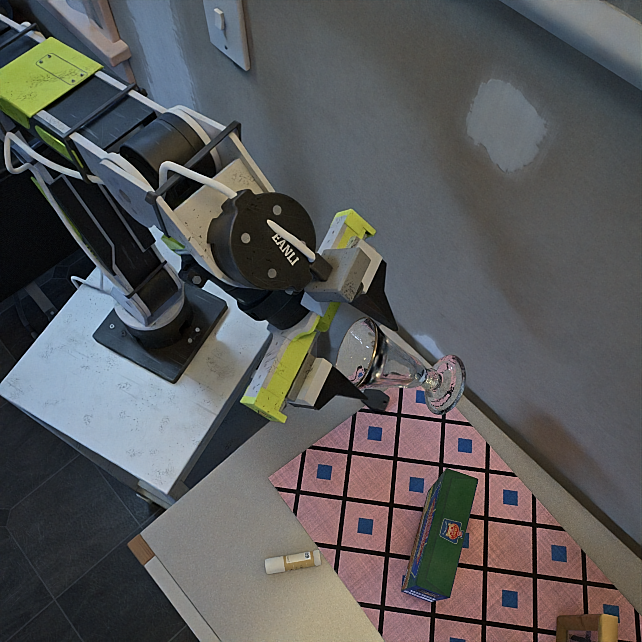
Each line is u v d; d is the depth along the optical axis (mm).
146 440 829
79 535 1593
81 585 1540
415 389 867
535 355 688
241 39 725
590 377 635
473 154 556
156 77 1043
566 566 764
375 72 588
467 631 732
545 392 722
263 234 386
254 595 753
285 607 747
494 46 461
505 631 732
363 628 737
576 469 784
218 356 883
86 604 1521
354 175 743
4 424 1725
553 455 808
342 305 1054
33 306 1890
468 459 823
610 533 784
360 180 739
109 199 663
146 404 852
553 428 762
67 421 841
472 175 575
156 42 947
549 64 434
